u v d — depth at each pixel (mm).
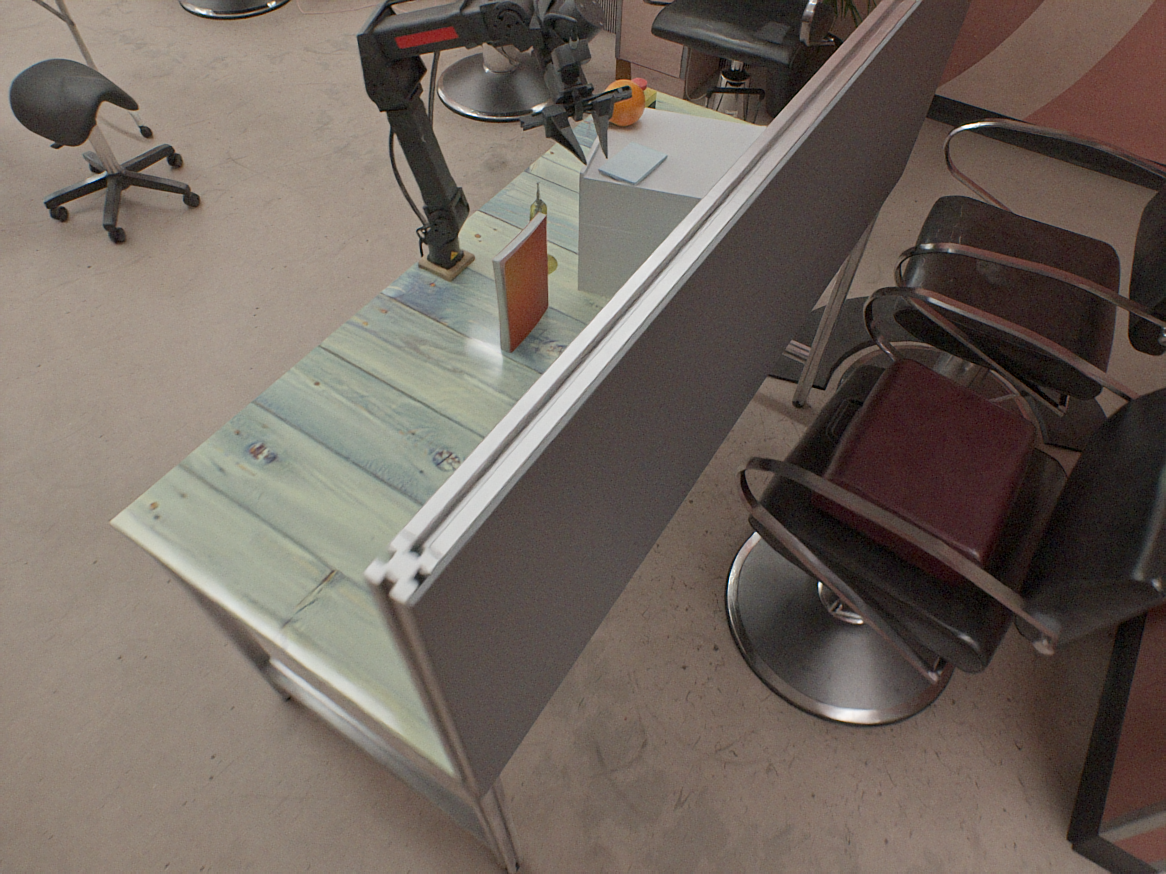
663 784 1718
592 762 1744
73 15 3809
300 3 3914
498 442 593
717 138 1383
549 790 1708
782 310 1205
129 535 1168
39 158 3094
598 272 1453
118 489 2163
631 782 1720
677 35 2588
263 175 3045
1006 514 1364
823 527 1451
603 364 643
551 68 1123
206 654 1883
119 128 3227
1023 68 3038
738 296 908
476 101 3303
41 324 2543
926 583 1397
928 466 1397
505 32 1108
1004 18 2961
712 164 1336
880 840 1656
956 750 1769
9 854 1620
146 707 1805
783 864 1627
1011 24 2961
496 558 606
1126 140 3010
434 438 1284
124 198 2947
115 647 1890
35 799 1684
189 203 2891
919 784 1725
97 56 3576
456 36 1144
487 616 651
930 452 1415
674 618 1954
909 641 1855
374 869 1612
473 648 658
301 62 3566
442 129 3252
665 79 3364
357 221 2881
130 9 3853
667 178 1310
